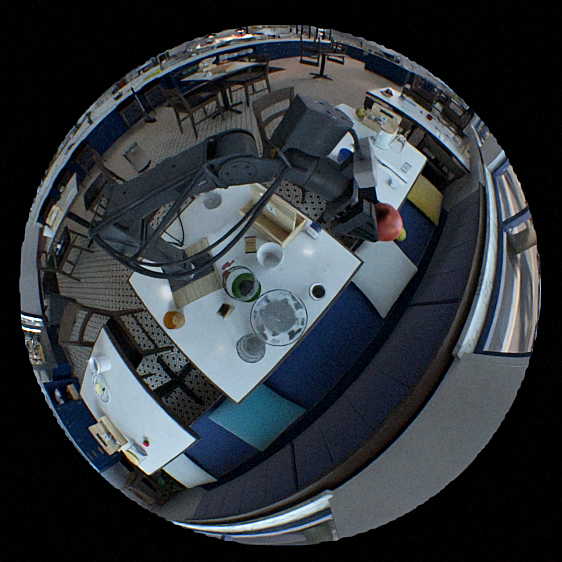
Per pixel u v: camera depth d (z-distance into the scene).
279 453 0.749
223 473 0.751
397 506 0.121
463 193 0.933
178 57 0.861
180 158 0.183
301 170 0.212
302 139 0.170
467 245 0.610
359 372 0.909
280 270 0.649
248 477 0.678
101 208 1.551
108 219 0.168
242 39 1.059
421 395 0.431
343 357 0.871
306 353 0.876
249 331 0.621
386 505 0.157
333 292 0.638
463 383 0.320
